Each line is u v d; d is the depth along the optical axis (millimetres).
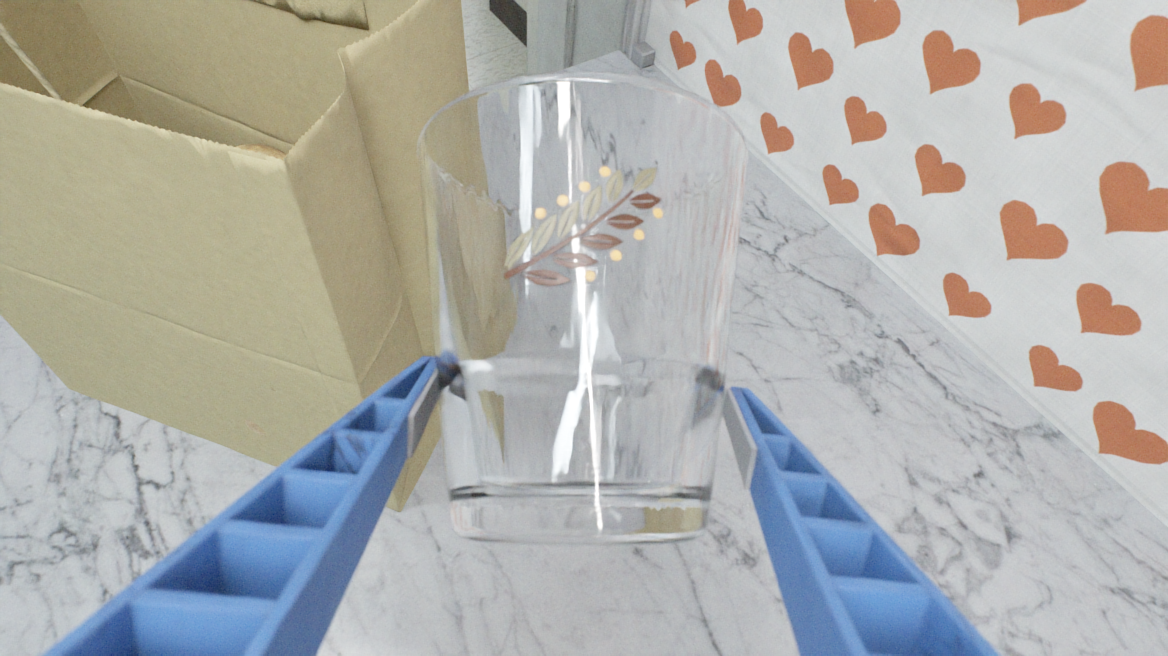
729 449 538
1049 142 480
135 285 355
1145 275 467
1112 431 534
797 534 117
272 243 290
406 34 310
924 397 578
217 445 510
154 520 477
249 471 501
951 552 507
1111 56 430
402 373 162
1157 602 499
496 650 448
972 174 536
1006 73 484
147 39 438
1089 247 489
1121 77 430
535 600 467
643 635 460
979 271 568
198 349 391
